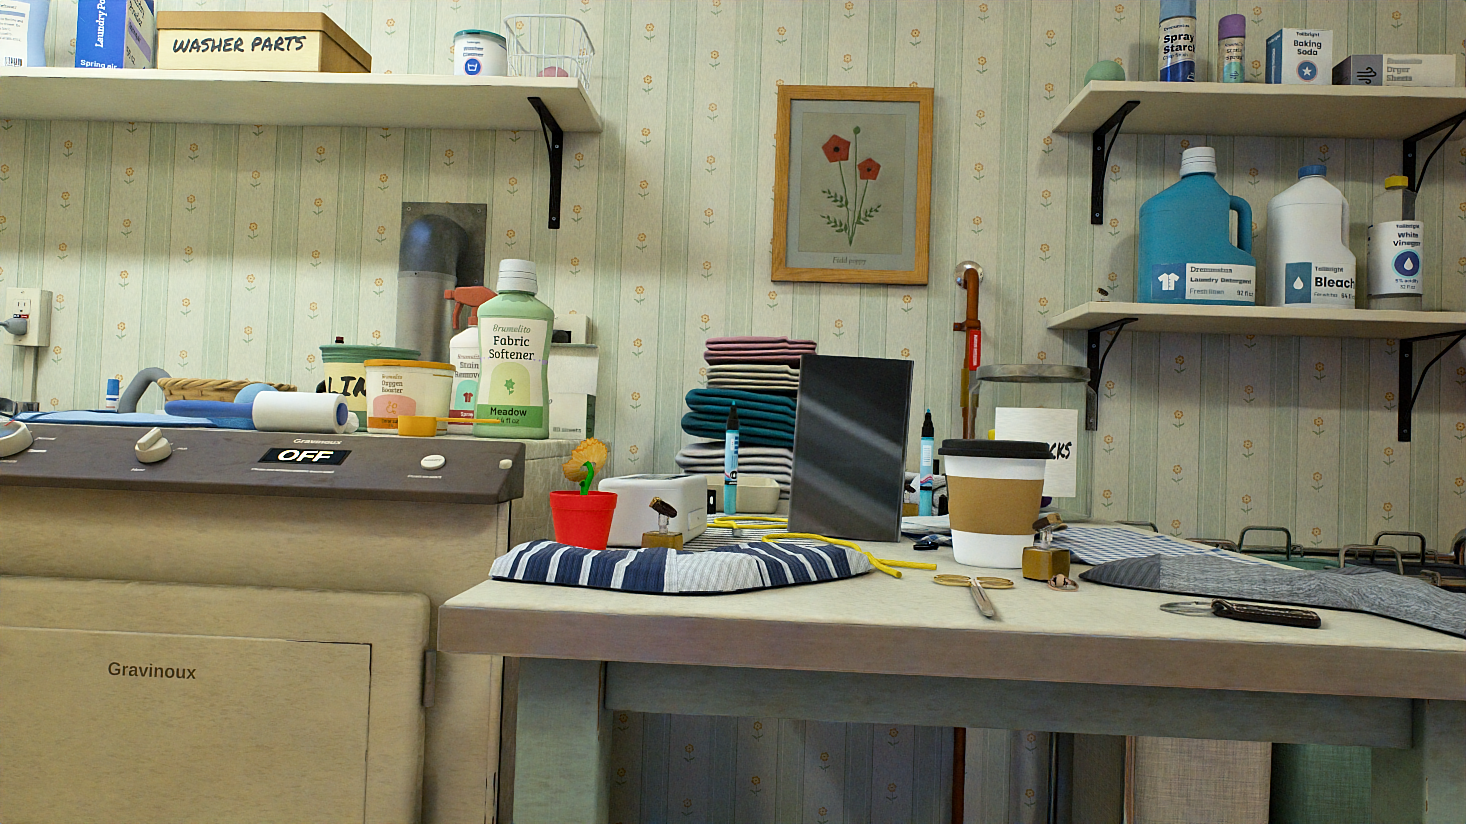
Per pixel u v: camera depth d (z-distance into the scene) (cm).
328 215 186.0
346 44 172.5
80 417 121.7
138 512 106.6
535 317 134.6
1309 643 49.9
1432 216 177.0
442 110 174.1
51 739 101.4
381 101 170.4
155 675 101.1
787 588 60.1
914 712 55.0
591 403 153.1
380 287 185.2
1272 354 177.6
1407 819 54.1
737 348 150.5
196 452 107.2
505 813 108.0
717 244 182.6
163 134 187.9
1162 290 161.5
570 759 54.8
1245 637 50.1
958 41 181.7
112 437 109.9
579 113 173.1
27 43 174.8
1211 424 177.7
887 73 182.1
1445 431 175.9
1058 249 179.8
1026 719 54.8
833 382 91.2
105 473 103.1
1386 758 56.1
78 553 106.7
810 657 50.8
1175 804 139.3
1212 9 179.8
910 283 178.8
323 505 105.7
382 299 185.1
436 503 105.1
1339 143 178.1
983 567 73.6
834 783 178.9
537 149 184.6
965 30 181.7
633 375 182.6
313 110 176.7
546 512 122.9
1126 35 180.3
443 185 185.2
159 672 101.1
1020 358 179.5
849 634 50.7
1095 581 67.1
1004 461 72.2
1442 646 49.6
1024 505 72.8
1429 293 176.7
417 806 101.6
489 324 134.1
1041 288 179.7
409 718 100.2
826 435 91.2
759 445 148.0
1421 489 175.8
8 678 101.8
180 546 106.2
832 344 181.1
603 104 184.3
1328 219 160.5
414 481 102.3
